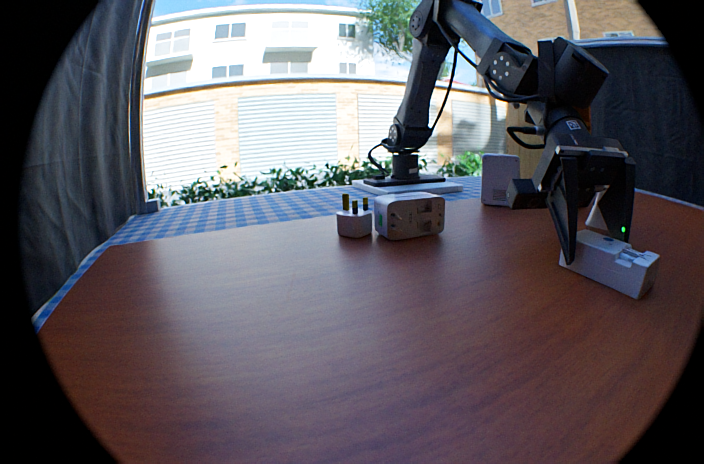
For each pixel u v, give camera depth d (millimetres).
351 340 192
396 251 347
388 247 360
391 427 121
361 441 113
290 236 408
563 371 140
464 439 109
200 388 137
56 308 177
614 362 132
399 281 275
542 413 114
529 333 182
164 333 183
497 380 145
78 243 299
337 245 371
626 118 825
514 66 325
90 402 97
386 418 127
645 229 377
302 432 117
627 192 241
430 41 524
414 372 160
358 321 214
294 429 119
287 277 286
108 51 352
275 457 101
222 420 118
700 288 171
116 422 92
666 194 713
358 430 120
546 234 383
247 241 390
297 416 127
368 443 112
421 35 510
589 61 232
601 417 97
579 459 78
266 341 188
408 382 152
